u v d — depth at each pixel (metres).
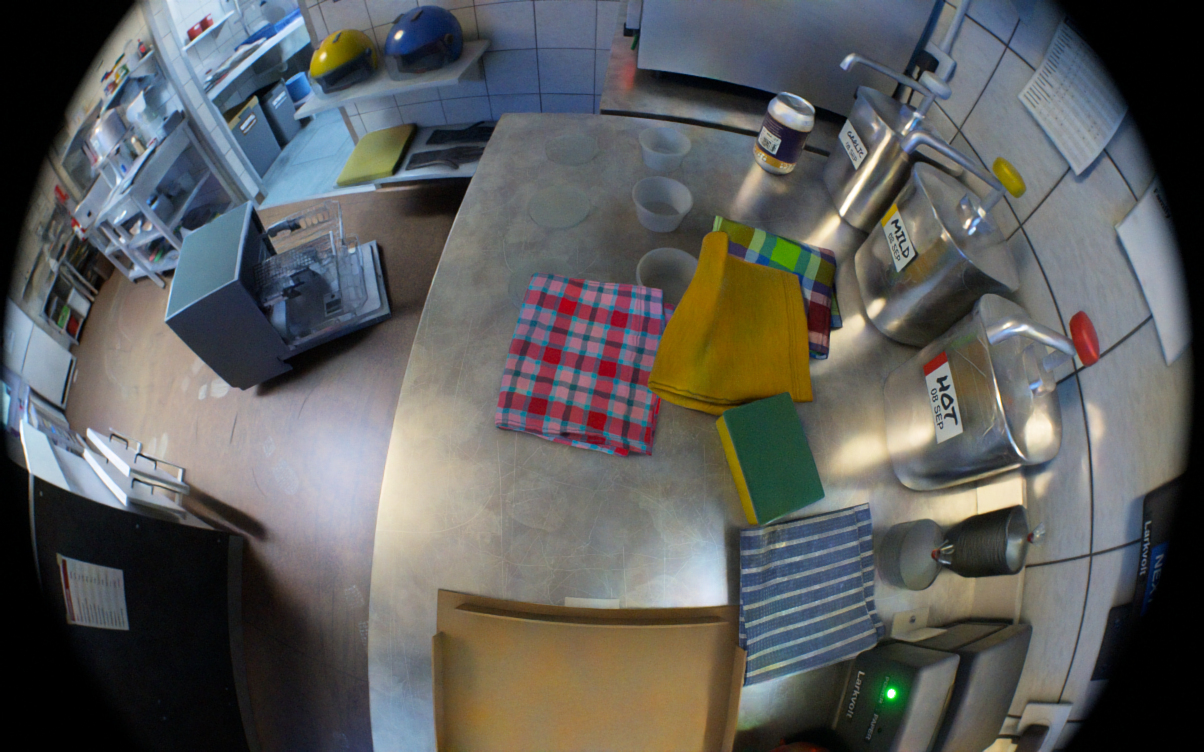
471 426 0.347
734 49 0.475
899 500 0.325
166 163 0.856
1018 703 0.115
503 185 0.457
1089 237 0.141
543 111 1.295
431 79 0.861
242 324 0.963
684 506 0.326
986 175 0.202
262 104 1.516
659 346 0.347
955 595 0.278
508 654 0.272
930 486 0.299
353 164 1.209
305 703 0.824
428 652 0.270
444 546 0.307
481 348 0.374
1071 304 0.190
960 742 0.109
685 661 0.272
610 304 0.378
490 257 0.414
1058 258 0.202
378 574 0.293
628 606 0.294
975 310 0.222
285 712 0.782
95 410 1.124
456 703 0.250
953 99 0.318
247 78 1.559
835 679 0.259
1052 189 0.185
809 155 0.515
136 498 0.546
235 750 0.483
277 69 1.841
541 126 0.507
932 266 0.282
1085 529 0.136
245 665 0.829
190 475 1.104
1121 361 0.111
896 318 0.359
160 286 1.449
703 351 0.333
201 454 1.147
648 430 0.343
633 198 0.451
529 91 1.206
